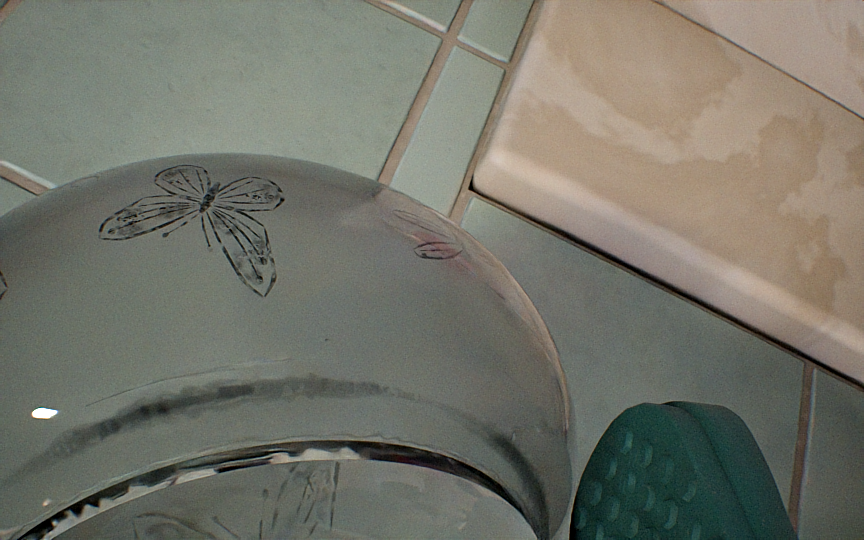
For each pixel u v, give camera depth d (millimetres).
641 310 285
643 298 288
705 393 278
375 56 301
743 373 286
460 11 326
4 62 256
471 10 327
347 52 298
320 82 289
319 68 291
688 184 299
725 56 338
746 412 280
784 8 330
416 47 309
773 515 98
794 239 303
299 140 275
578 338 273
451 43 317
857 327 293
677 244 286
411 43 309
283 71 286
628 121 304
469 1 330
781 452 277
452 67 310
